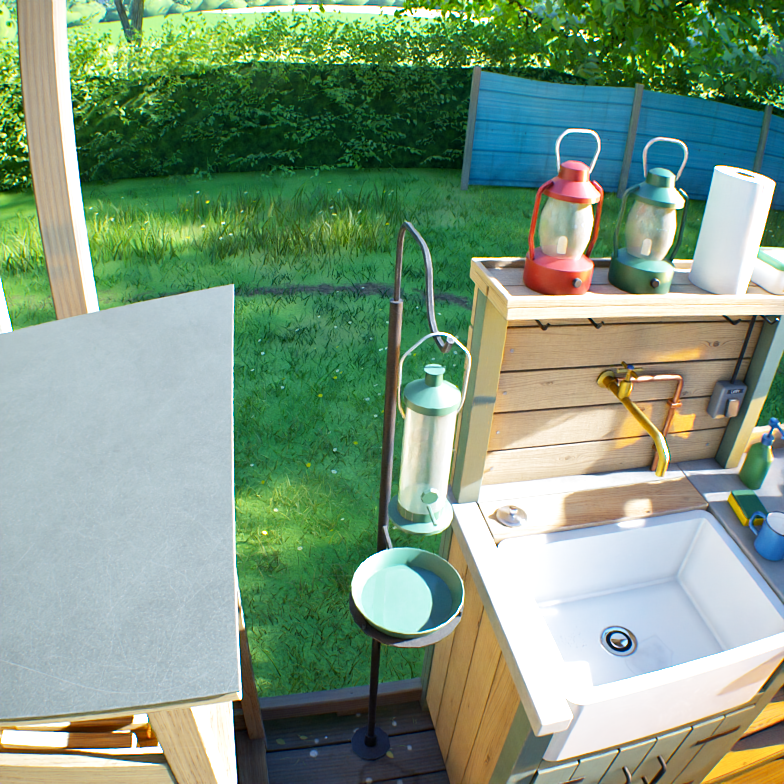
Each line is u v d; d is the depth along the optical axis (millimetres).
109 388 820
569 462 1480
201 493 631
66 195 996
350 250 6088
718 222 1097
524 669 1051
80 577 545
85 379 847
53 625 499
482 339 1186
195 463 672
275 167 8981
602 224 7584
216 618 501
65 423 760
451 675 1557
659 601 1450
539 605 1437
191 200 7372
